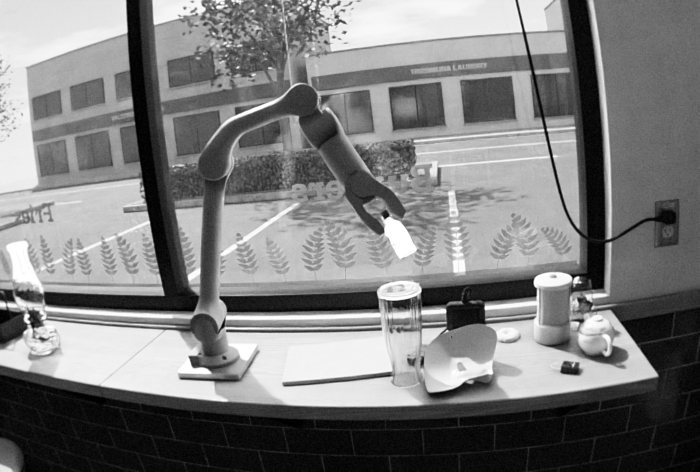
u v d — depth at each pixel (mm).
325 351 1097
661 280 1081
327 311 1289
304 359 1065
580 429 1173
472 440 1229
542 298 995
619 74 1024
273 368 1053
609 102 1040
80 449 1523
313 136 1000
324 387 953
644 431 1142
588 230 1144
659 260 1074
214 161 986
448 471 1258
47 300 1477
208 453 1391
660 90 1010
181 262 1409
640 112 1029
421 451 1259
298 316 1273
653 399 1123
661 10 975
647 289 1091
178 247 1402
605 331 881
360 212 973
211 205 1018
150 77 1305
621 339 940
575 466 1194
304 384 972
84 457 1528
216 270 1043
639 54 1006
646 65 1007
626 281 1098
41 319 1147
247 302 1328
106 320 1375
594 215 1136
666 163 1035
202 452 1394
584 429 1171
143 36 1267
